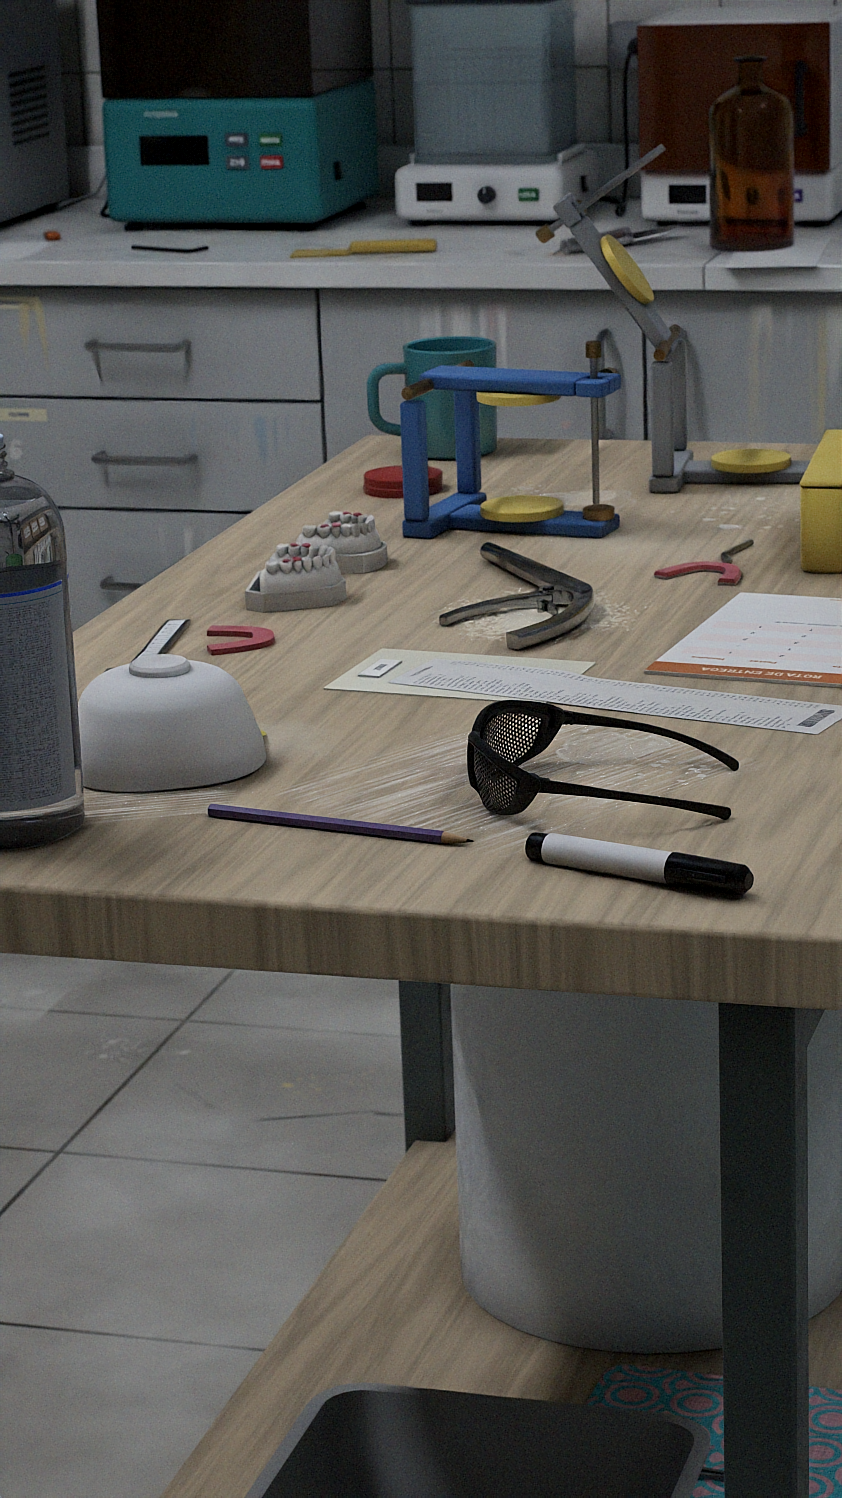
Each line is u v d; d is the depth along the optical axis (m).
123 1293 3.277
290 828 1.835
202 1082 3.797
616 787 1.885
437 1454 2.334
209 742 1.911
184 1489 2.418
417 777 1.918
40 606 1.783
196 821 1.854
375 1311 2.684
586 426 3.909
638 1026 2.514
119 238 4.188
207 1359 3.135
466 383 2.492
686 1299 2.580
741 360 3.833
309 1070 3.819
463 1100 2.653
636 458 2.761
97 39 4.547
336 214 4.332
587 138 4.393
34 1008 4.045
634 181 4.373
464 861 1.769
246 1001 4.041
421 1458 2.338
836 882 1.713
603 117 4.379
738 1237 1.730
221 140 4.160
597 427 2.478
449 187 4.150
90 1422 3.024
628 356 3.870
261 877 1.756
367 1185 3.504
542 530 2.499
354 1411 2.344
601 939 1.670
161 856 1.796
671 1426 2.281
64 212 4.458
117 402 4.070
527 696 2.069
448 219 4.173
